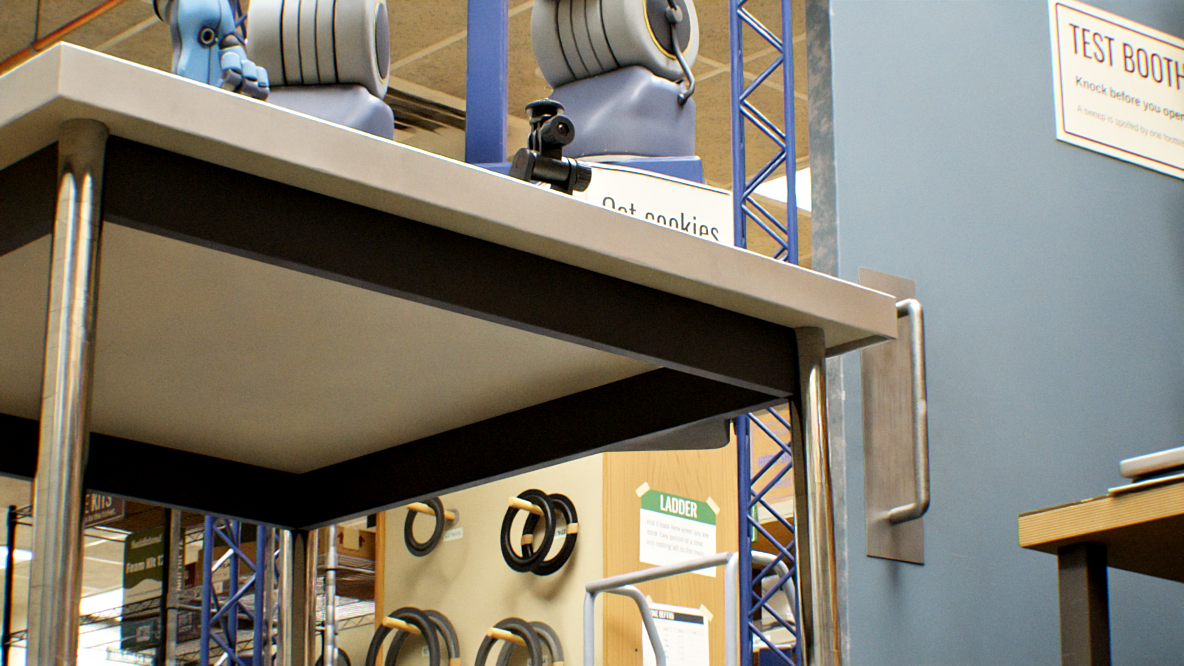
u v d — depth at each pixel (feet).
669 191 5.303
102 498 25.020
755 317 5.299
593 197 5.193
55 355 4.131
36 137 4.336
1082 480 10.610
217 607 8.479
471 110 8.221
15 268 4.998
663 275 5.042
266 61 7.735
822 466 5.274
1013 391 10.484
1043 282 10.741
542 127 5.028
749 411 5.455
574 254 4.922
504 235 4.819
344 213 4.627
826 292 5.257
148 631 25.722
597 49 7.646
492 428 6.023
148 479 6.242
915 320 9.990
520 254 4.894
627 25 7.571
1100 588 9.474
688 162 7.397
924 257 10.354
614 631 20.094
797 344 5.349
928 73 10.617
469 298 4.784
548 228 4.772
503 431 5.991
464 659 21.307
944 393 10.246
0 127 4.237
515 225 4.718
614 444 5.714
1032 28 11.075
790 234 8.481
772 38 9.084
